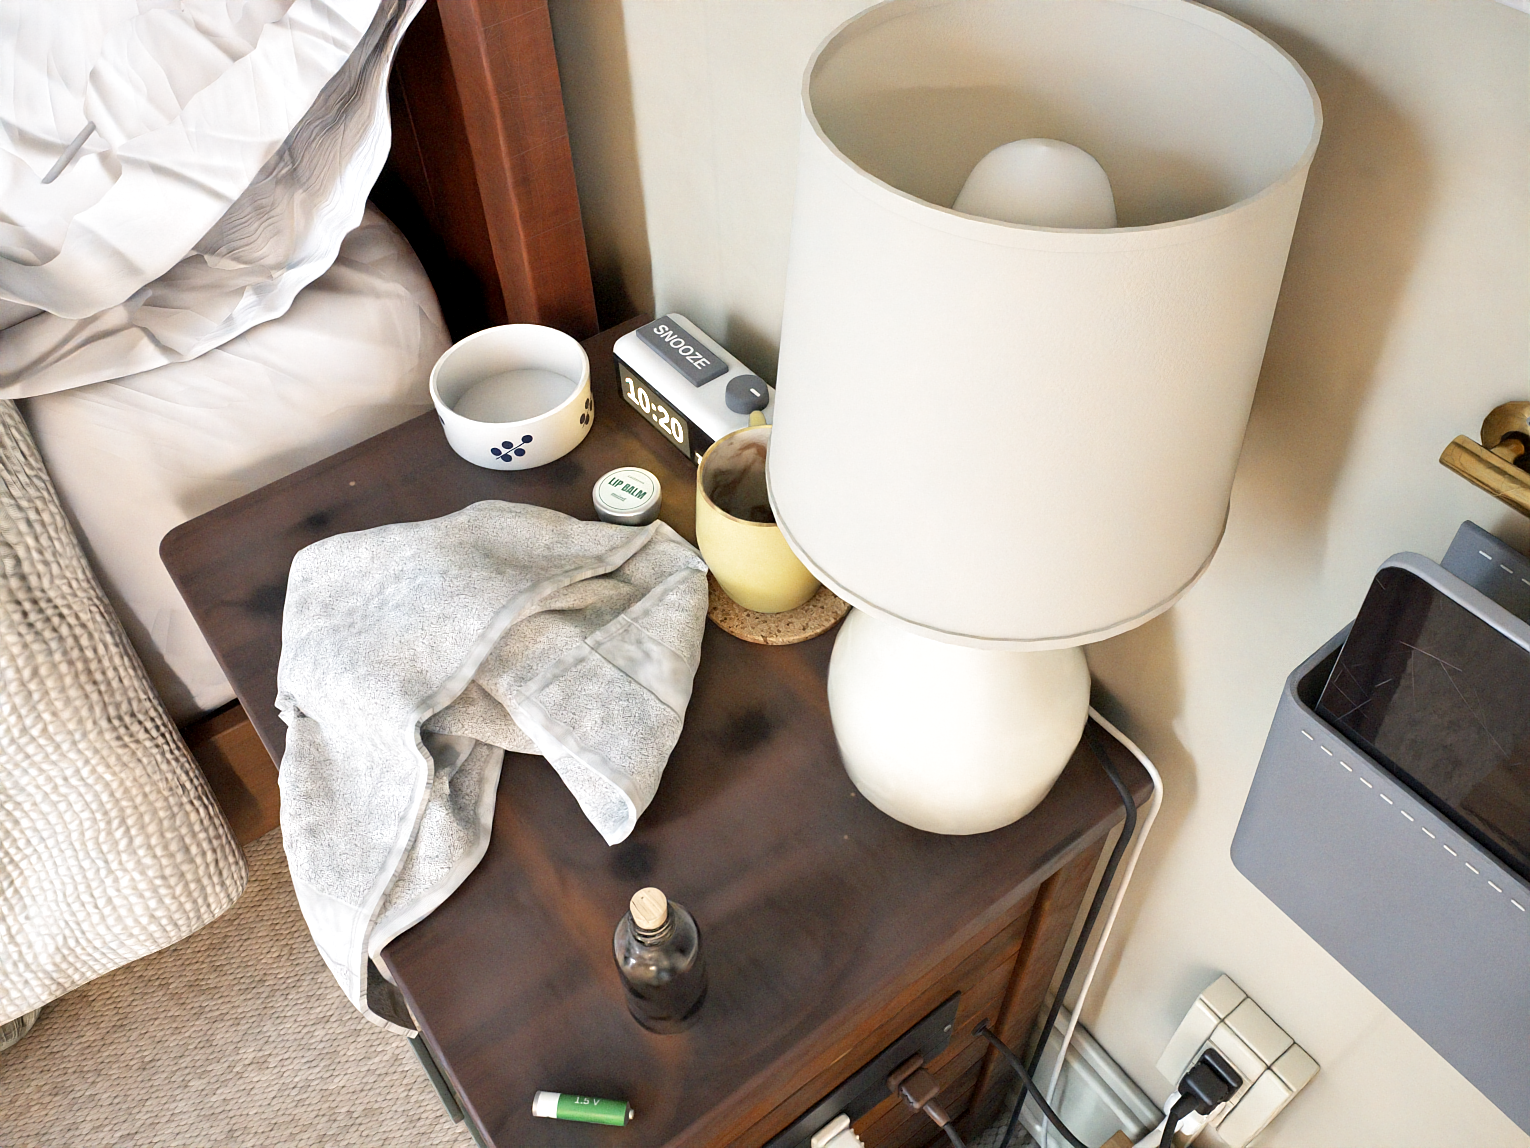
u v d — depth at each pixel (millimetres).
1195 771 679
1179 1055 790
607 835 631
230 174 804
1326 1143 750
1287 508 532
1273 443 521
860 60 437
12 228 781
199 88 785
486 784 656
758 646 720
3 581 750
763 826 643
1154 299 353
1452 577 340
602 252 1017
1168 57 441
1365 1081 686
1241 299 370
